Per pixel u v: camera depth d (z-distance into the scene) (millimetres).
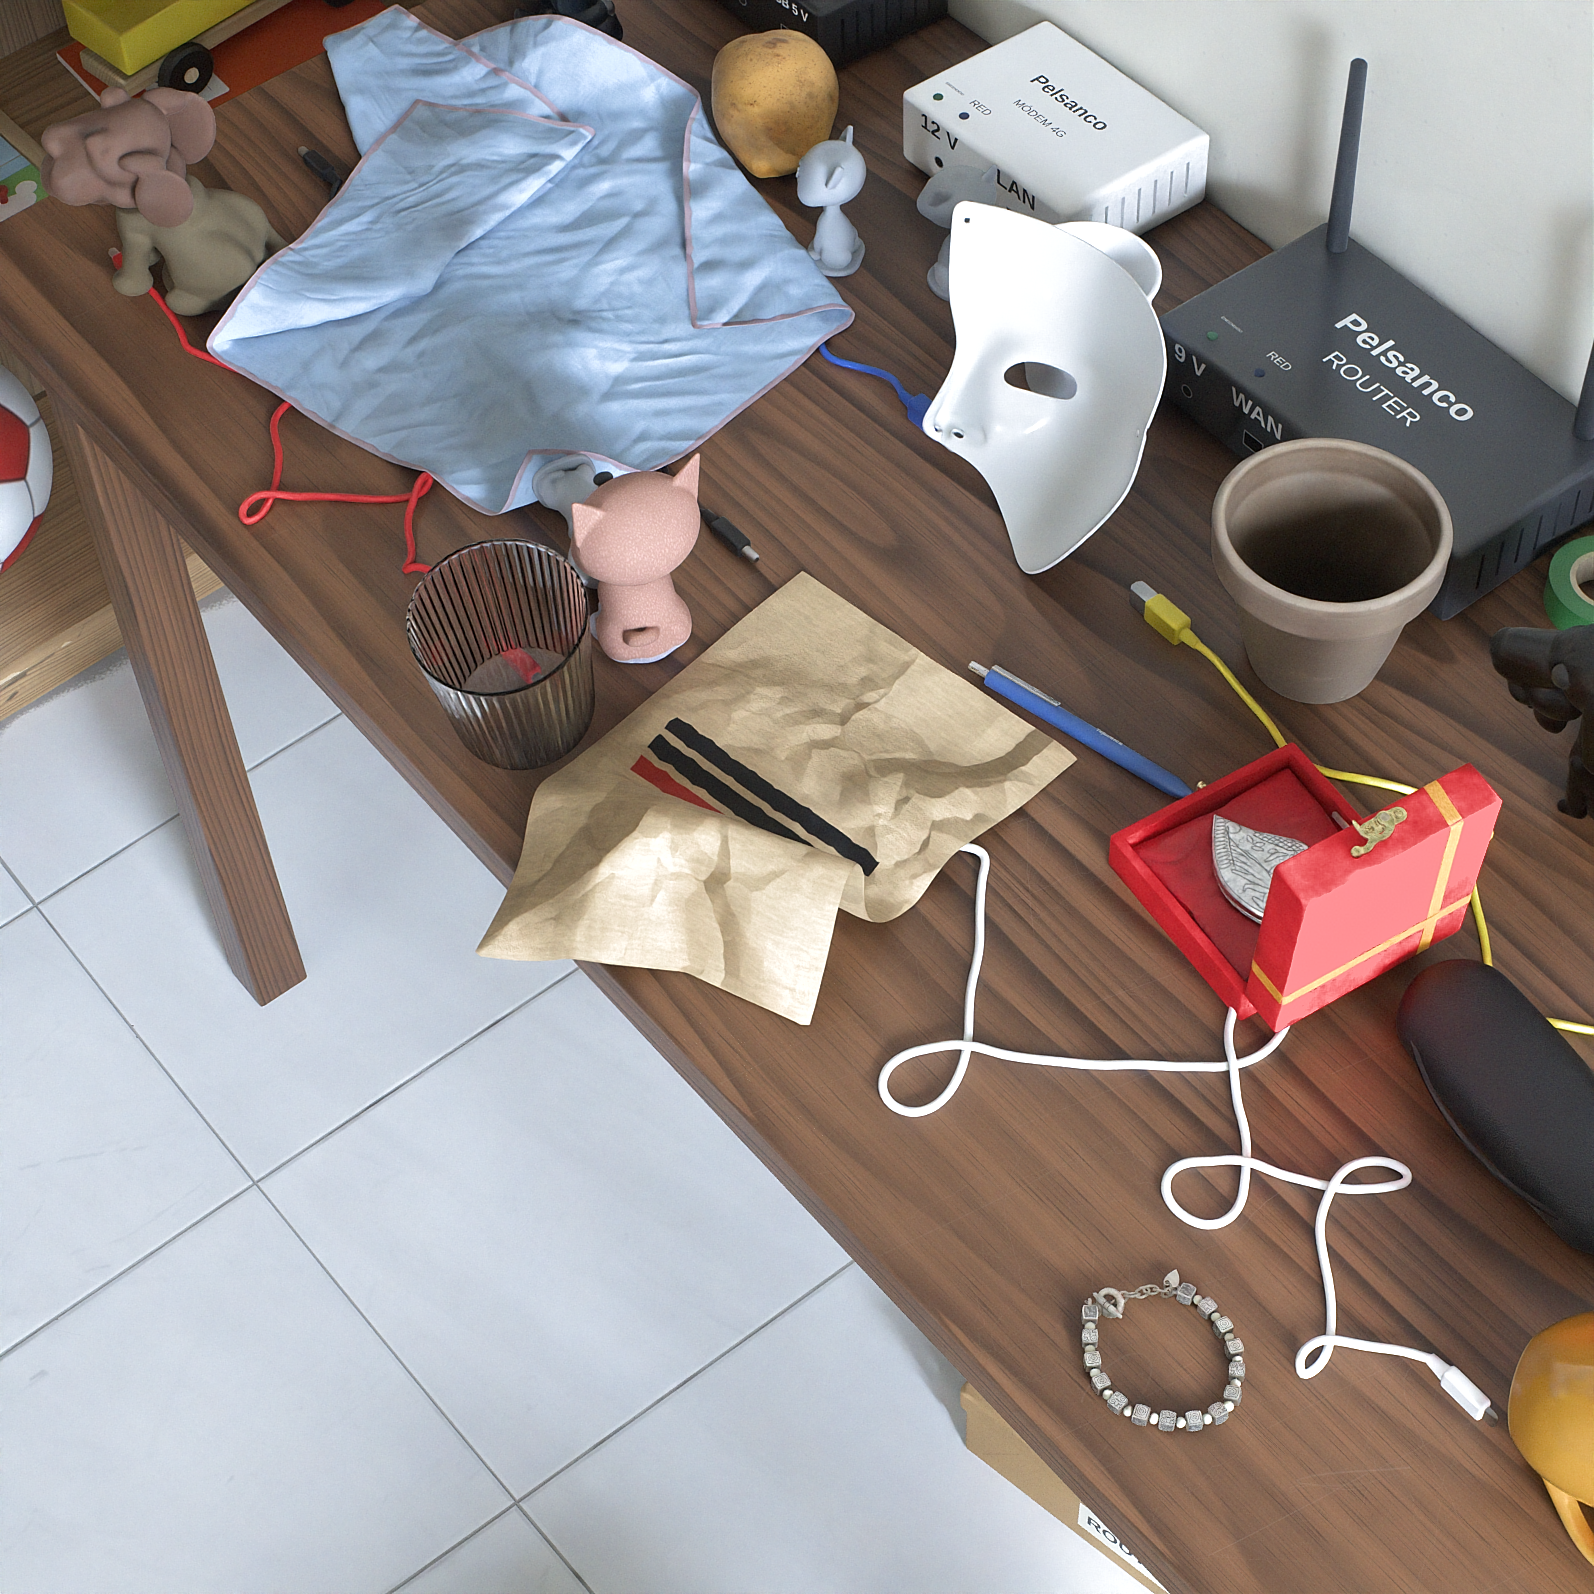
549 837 1406
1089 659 1484
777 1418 2090
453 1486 2061
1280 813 1411
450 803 1439
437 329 1604
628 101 1707
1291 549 1470
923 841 1407
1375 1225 1312
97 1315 2131
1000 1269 1301
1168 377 1562
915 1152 1332
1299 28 1519
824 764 1434
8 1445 2075
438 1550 2035
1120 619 1498
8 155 2165
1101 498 1490
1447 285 1551
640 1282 2148
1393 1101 1346
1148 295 1516
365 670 1482
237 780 2069
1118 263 1560
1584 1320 1210
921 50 1743
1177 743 1455
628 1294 2142
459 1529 2044
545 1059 2249
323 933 2311
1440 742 1456
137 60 2133
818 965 1355
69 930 2313
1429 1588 1220
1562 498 1485
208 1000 2278
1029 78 1647
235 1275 2150
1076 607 1502
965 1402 2006
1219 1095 1348
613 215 1656
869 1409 2094
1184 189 1646
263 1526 2044
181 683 1960
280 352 1604
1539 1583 1221
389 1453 2075
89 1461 2069
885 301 1622
